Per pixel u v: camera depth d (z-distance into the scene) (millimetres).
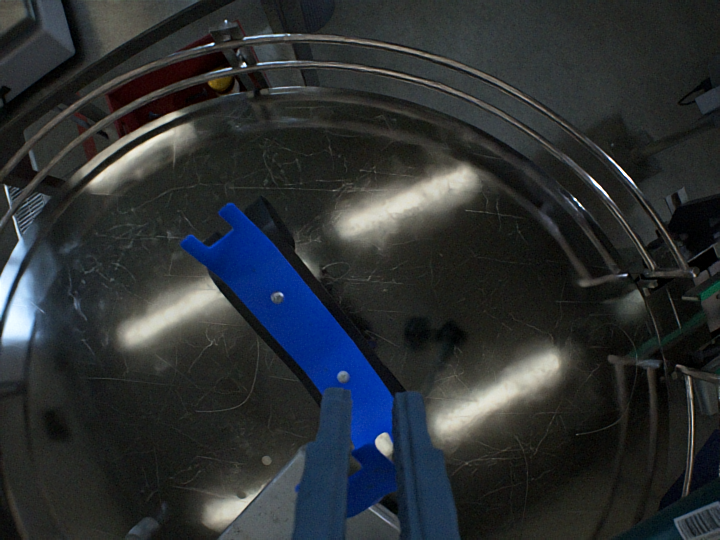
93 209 478
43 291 481
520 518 451
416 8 1310
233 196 470
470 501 454
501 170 456
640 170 1262
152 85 1008
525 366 453
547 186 453
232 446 467
